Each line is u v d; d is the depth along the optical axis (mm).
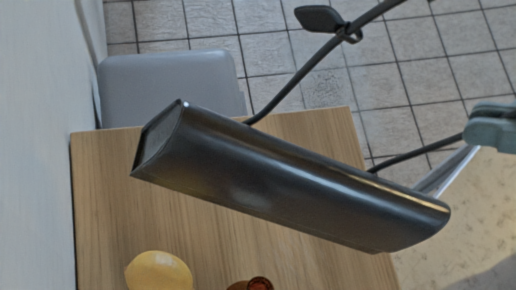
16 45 531
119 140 757
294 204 522
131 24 1931
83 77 1047
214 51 1195
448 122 1859
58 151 676
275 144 468
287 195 506
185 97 1140
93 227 705
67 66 853
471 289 890
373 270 708
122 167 741
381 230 554
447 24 2018
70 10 989
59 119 714
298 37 1958
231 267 697
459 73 1939
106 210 716
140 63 1165
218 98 1144
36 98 588
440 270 899
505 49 1989
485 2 2064
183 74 1161
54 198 614
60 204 645
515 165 983
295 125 785
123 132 762
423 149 491
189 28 1942
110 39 1900
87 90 1086
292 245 714
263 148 462
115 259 691
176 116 482
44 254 533
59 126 707
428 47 1975
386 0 327
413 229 548
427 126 1849
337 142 779
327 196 504
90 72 1191
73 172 734
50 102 667
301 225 572
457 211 942
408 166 1786
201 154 458
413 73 1928
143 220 714
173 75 1158
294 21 1984
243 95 1188
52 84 698
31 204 505
